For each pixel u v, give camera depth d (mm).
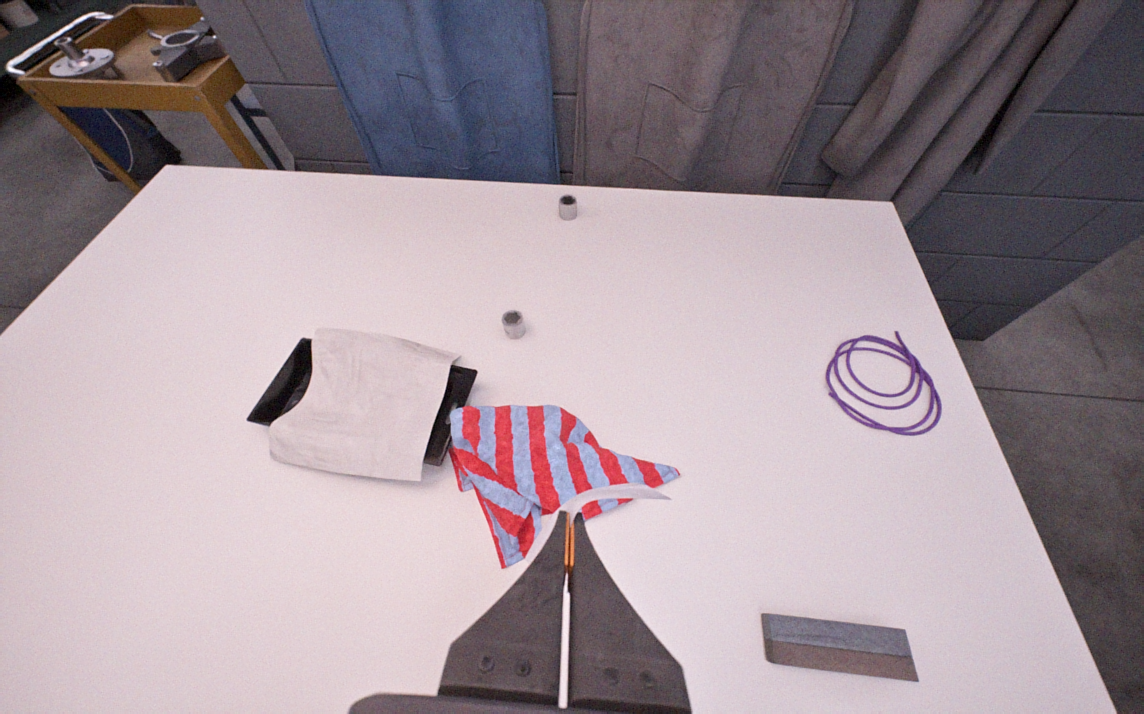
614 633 136
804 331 717
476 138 1033
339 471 576
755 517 563
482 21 846
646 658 130
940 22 707
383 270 811
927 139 874
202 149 2288
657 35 829
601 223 866
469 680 119
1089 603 1115
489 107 989
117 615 520
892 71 824
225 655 496
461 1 813
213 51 1105
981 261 1241
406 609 517
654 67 877
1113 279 1682
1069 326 1570
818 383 665
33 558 556
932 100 840
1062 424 1373
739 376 674
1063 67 759
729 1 698
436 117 957
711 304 751
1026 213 1094
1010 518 556
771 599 514
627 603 147
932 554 535
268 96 1052
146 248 857
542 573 155
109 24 1152
